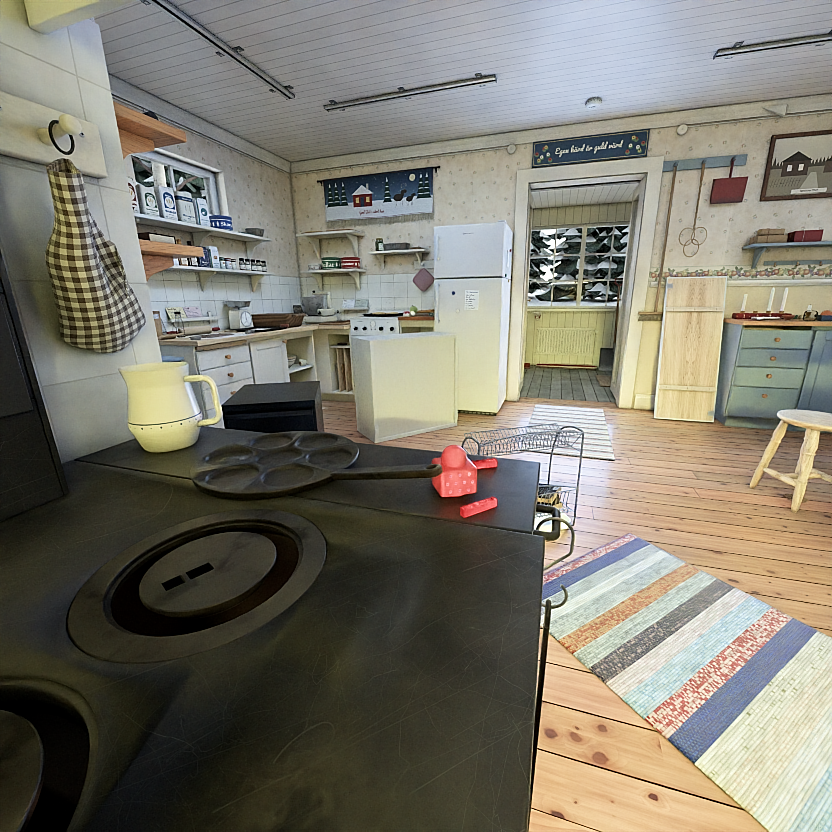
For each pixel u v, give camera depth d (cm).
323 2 189.1
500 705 23.9
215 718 23.3
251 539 41.0
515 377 406.6
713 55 234.2
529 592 33.1
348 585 34.2
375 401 291.6
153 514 46.0
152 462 60.9
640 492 218.9
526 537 40.7
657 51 230.6
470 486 48.4
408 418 312.3
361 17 200.0
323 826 18.4
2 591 33.7
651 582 149.2
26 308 55.7
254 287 381.2
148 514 46.0
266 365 326.4
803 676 110.7
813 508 199.1
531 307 608.5
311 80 258.1
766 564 158.6
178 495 50.4
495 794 19.5
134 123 71.0
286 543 47.2
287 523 43.9
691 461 258.3
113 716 23.4
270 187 396.3
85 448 64.5
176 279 305.6
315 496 49.8
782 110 289.2
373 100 282.6
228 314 357.3
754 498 210.1
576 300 586.6
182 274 310.2
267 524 44.5
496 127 335.7
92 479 55.3
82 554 38.7
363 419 312.7
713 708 102.8
